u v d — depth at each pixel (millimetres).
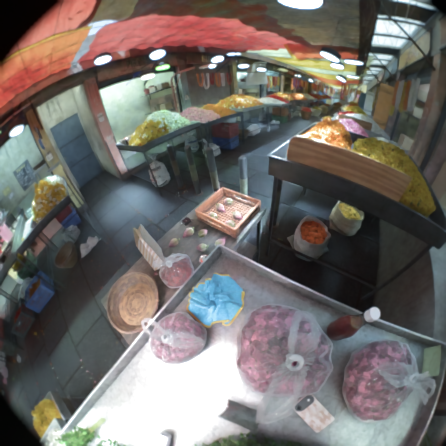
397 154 770
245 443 179
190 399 321
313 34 1481
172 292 758
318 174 780
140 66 1906
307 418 251
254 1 660
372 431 149
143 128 1939
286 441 207
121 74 1723
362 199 712
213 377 377
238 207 1140
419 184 661
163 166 2545
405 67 990
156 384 345
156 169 2440
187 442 205
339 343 408
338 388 305
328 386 318
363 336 403
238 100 3369
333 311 487
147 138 1895
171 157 2173
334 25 960
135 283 776
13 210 1456
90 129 2425
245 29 1488
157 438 183
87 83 1315
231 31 1559
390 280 917
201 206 1057
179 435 222
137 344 409
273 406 301
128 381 334
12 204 1395
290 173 877
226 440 216
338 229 1871
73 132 2399
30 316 850
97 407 217
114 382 318
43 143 1081
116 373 332
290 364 258
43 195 957
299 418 260
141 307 690
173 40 1516
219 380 370
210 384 360
